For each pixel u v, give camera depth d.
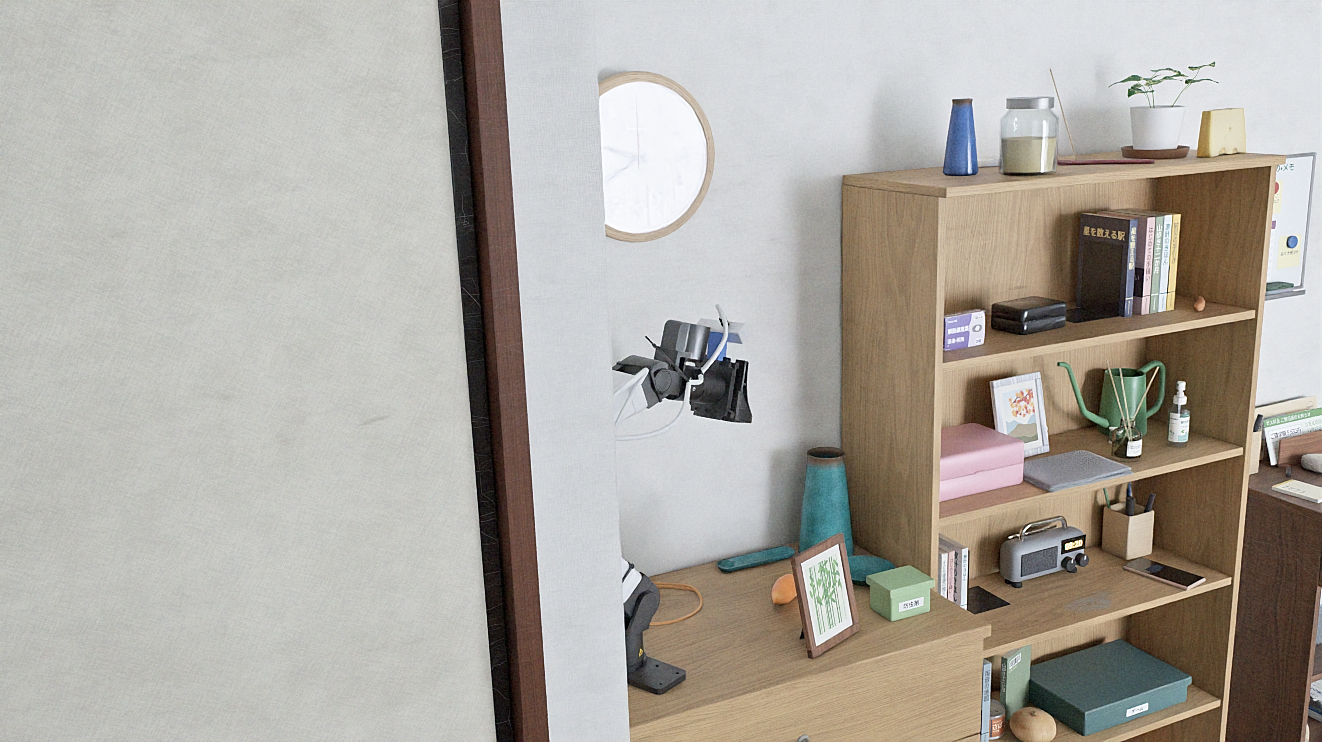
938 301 2.012
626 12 1.973
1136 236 2.308
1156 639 2.721
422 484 1.028
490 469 1.051
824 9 2.131
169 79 0.878
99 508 0.920
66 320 0.882
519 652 1.073
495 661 1.093
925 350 2.056
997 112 2.344
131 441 0.919
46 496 0.901
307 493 0.987
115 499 0.923
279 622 1.000
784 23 2.102
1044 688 2.539
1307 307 2.863
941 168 2.260
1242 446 2.438
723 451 2.235
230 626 0.983
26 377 0.879
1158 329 2.259
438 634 1.065
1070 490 2.249
